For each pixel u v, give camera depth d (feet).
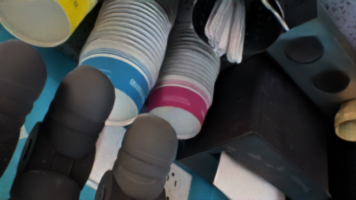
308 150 1.954
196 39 1.852
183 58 1.782
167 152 0.320
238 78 1.972
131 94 1.415
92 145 0.321
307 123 2.043
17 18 1.428
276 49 1.777
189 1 1.829
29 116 1.569
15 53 0.258
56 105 0.307
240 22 1.521
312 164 1.935
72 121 0.302
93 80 0.305
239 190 1.875
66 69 1.771
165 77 1.737
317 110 2.182
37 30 1.458
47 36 1.473
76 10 1.387
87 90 0.301
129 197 0.321
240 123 1.769
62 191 0.301
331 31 1.794
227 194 1.820
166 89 1.699
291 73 1.872
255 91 1.827
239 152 1.800
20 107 0.266
